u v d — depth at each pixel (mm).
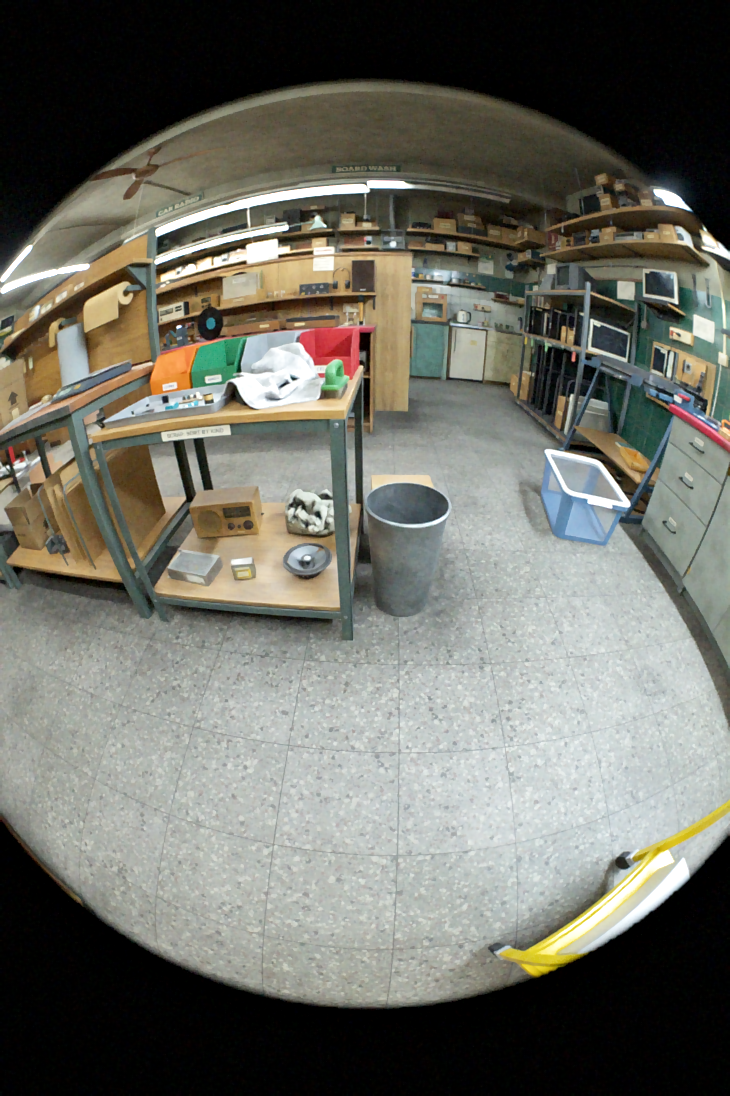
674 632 1085
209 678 1013
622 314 2089
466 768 797
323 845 626
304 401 780
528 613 1246
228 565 1234
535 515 1800
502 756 814
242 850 587
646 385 1417
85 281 727
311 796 738
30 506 1114
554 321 2563
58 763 619
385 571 1133
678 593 1269
